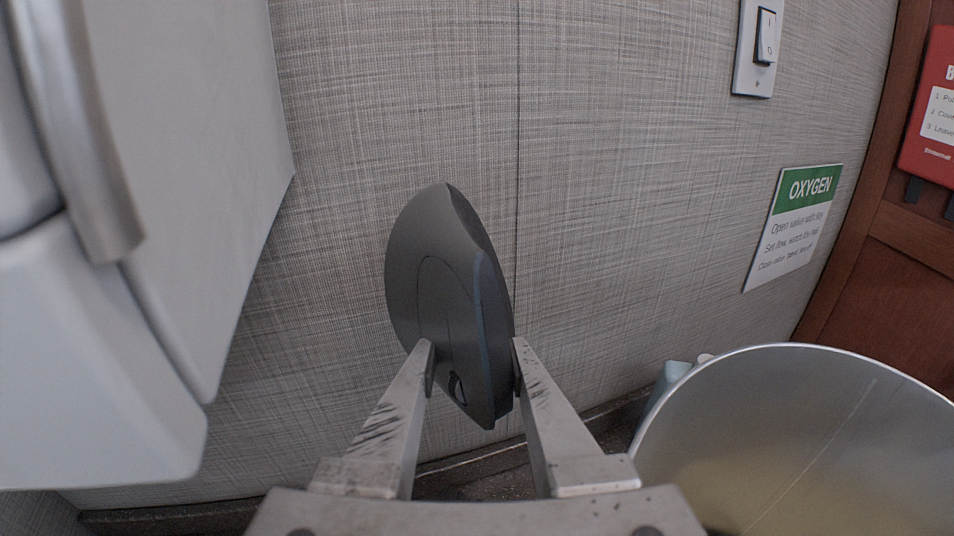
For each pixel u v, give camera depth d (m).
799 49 0.275
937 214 0.324
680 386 0.169
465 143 0.226
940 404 0.118
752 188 0.343
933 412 0.121
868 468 0.156
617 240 0.307
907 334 0.386
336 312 0.254
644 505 0.057
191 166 0.065
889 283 0.416
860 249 0.461
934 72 0.268
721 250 0.372
